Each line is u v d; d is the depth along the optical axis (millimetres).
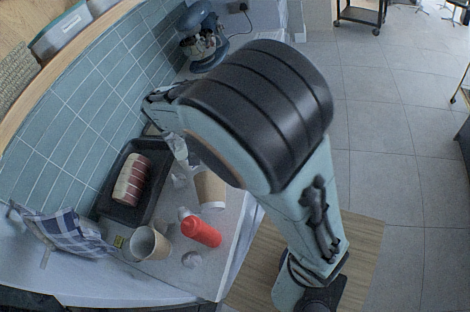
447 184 1102
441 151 1241
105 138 800
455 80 1486
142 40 908
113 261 573
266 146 76
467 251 801
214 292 518
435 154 1254
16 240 253
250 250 607
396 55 1949
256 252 598
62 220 324
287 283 374
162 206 725
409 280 920
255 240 619
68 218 332
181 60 1221
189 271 571
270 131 76
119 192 694
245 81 78
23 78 314
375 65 1960
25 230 348
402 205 1190
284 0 1963
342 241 204
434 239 972
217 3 1131
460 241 864
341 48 2280
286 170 85
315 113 85
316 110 85
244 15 1165
